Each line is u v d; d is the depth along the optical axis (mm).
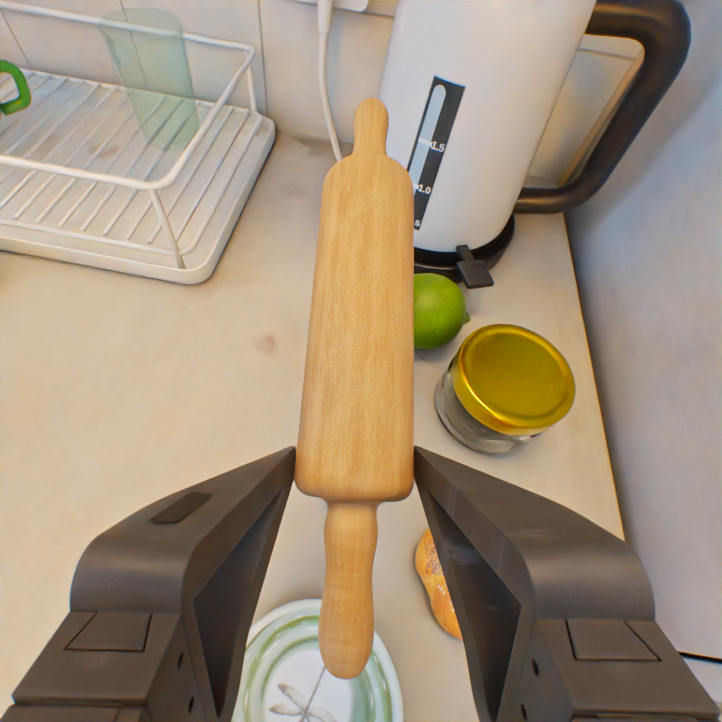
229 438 287
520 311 372
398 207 155
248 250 384
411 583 249
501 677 85
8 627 221
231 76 450
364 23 387
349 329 134
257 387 310
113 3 409
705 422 242
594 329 372
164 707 59
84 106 479
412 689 222
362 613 117
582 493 287
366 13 380
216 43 401
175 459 276
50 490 260
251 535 111
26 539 244
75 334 321
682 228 289
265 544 109
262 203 421
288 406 304
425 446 296
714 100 282
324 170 459
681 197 296
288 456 131
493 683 85
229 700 87
